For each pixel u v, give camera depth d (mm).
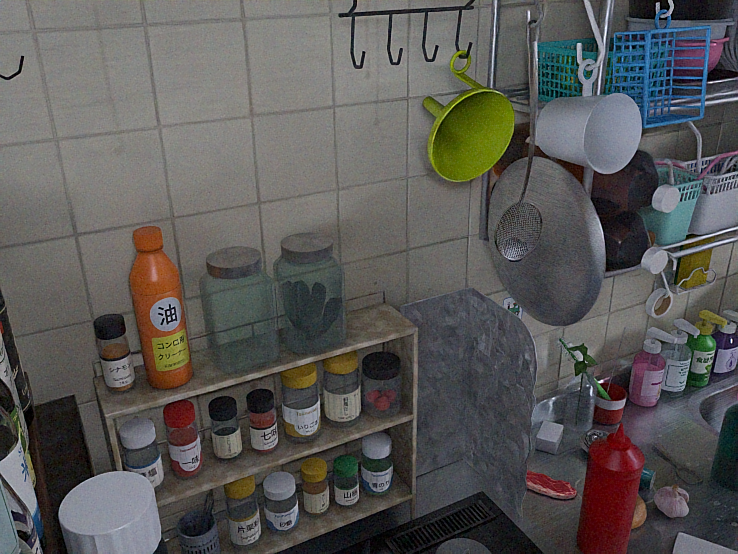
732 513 1187
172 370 877
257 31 880
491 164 761
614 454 1025
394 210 1079
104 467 1004
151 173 882
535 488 1236
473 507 1194
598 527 1069
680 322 1448
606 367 1488
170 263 843
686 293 1527
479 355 1195
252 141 931
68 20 777
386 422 1073
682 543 1118
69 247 868
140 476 647
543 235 973
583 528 1097
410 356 1067
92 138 834
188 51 849
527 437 1129
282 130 944
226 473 972
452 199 1125
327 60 938
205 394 1039
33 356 896
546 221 965
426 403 1222
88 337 922
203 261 960
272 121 933
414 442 1113
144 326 850
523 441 1132
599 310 1406
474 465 1288
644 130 1277
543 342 1361
